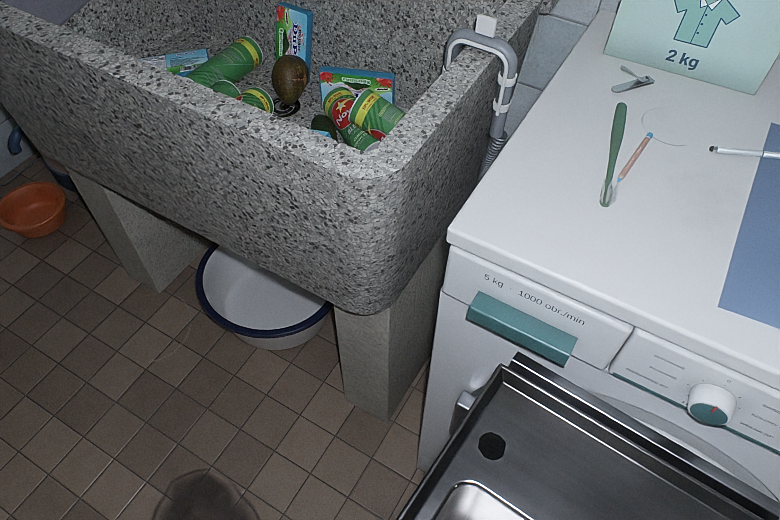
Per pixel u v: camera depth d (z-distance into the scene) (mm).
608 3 974
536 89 1160
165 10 1327
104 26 1213
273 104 1149
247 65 1229
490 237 620
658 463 566
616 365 638
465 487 575
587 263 599
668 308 567
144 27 1296
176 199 985
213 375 1451
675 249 611
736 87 768
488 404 612
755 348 541
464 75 774
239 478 1301
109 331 1526
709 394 571
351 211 717
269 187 777
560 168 683
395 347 1128
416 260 966
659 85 779
